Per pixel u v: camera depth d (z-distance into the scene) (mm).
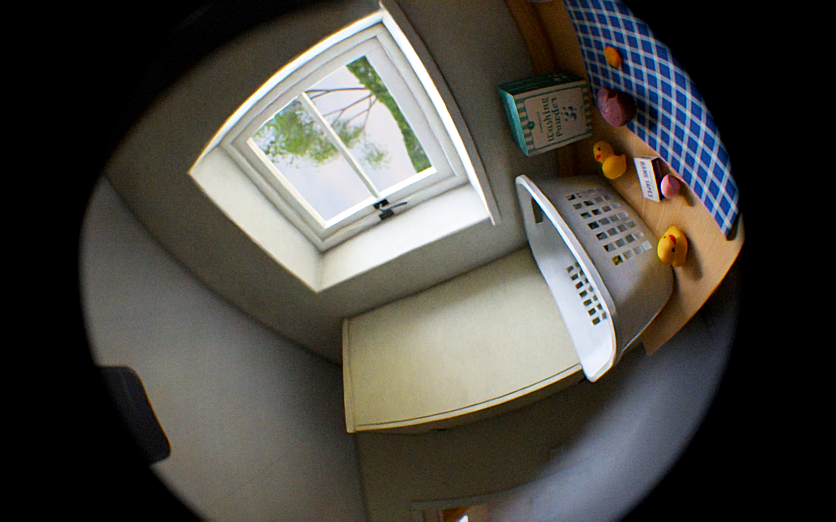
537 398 895
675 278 301
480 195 807
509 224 853
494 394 694
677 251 250
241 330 985
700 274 202
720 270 134
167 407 409
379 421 795
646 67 138
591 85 337
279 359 1138
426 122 789
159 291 593
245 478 526
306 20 305
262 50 331
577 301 659
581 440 773
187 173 502
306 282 956
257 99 538
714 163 94
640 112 235
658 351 763
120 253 404
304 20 303
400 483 1030
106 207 316
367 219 1045
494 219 796
